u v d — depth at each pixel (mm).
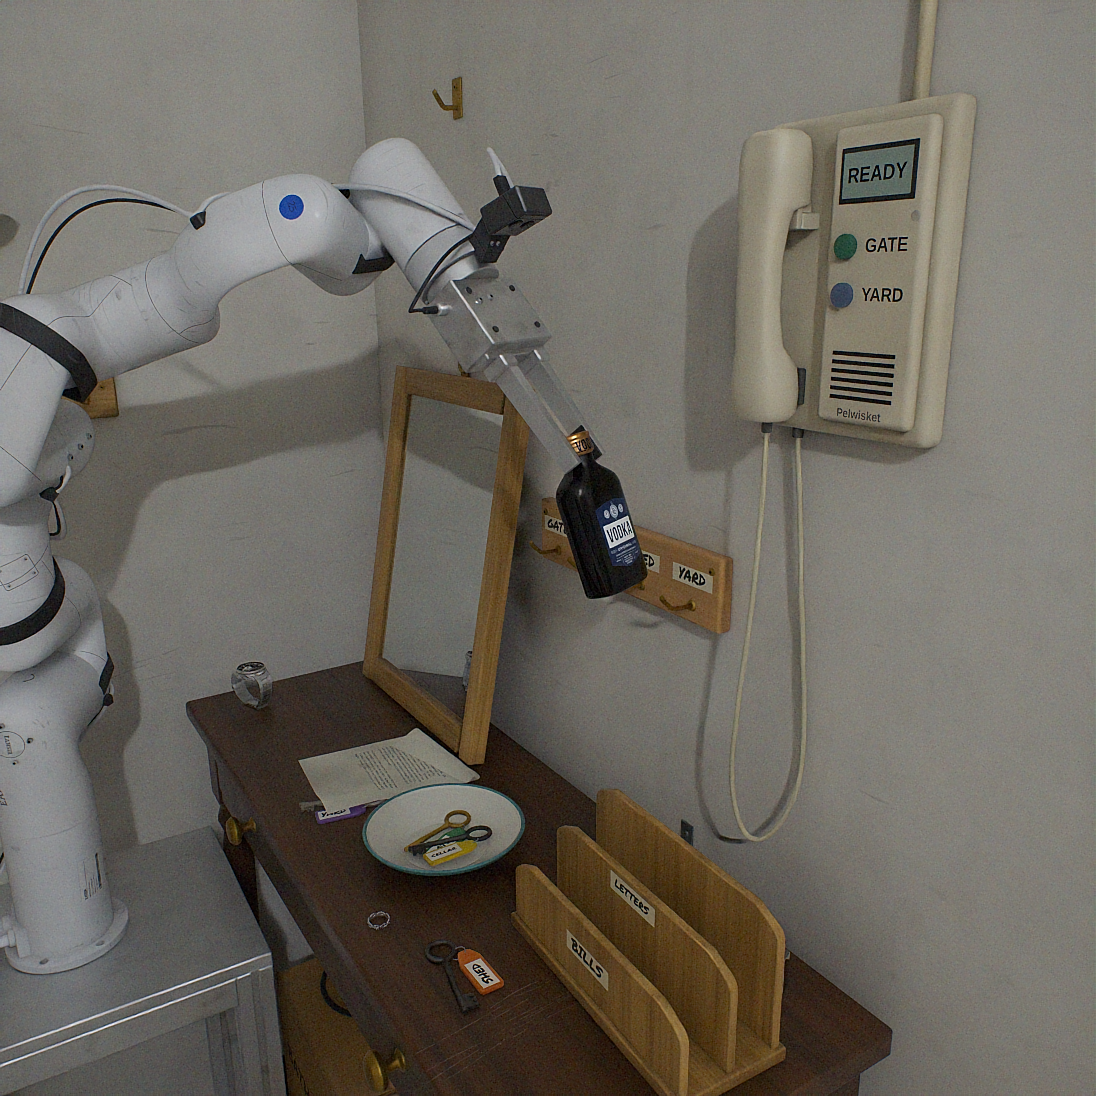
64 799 1013
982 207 620
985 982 715
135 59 1217
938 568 691
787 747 852
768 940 716
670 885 820
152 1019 1011
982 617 667
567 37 956
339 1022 1311
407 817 1044
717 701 923
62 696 1008
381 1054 904
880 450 717
